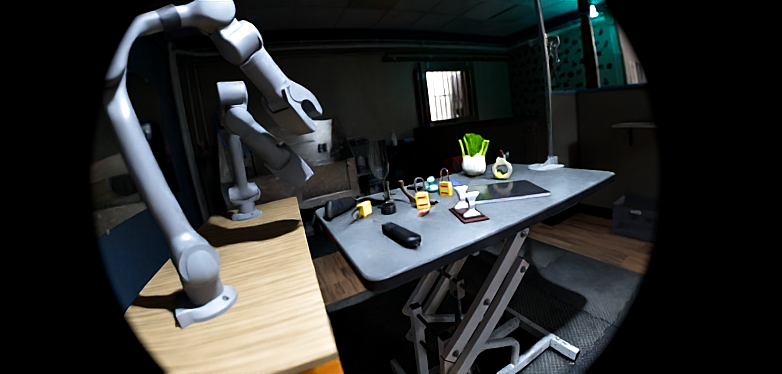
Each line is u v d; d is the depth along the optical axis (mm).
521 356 974
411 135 4210
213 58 2914
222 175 2685
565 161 2280
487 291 736
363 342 1324
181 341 337
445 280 993
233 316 398
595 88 2066
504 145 2656
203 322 385
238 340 340
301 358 300
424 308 986
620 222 1831
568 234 2075
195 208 2670
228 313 407
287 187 2810
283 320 378
